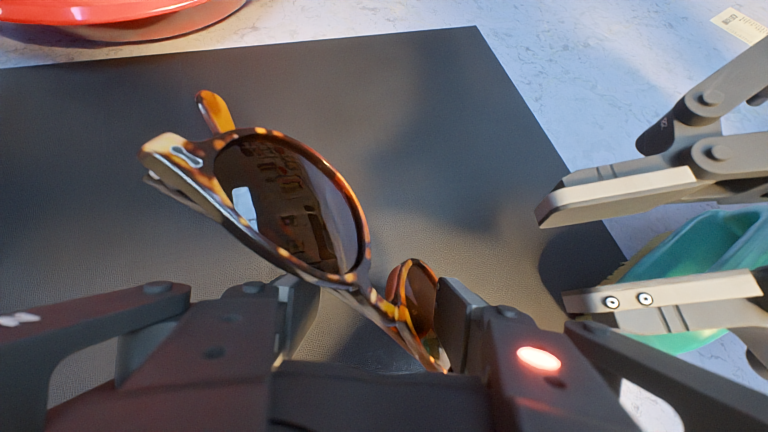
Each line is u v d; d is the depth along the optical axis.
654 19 0.393
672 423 0.180
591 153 0.274
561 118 0.291
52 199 0.203
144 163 0.055
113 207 0.205
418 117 0.271
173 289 0.060
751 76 0.081
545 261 0.219
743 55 0.083
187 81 0.263
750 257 0.147
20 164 0.213
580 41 0.353
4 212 0.196
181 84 0.261
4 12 0.201
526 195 0.244
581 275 0.217
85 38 0.256
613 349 0.053
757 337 0.071
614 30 0.371
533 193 0.245
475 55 0.320
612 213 0.092
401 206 0.228
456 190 0.239
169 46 0.282
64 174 0.212
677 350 0.143
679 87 0.332
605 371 0.056
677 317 0.070
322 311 0.188
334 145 0.247
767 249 0.150
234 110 0.254
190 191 0.057
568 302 0.085
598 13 0.386
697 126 0.084
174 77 0.264
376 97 0.277
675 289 0.069
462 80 0.300
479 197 0.238
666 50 0.363
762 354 0.073
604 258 0.225
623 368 0.051
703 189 0.091
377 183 0.235
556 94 0.306
